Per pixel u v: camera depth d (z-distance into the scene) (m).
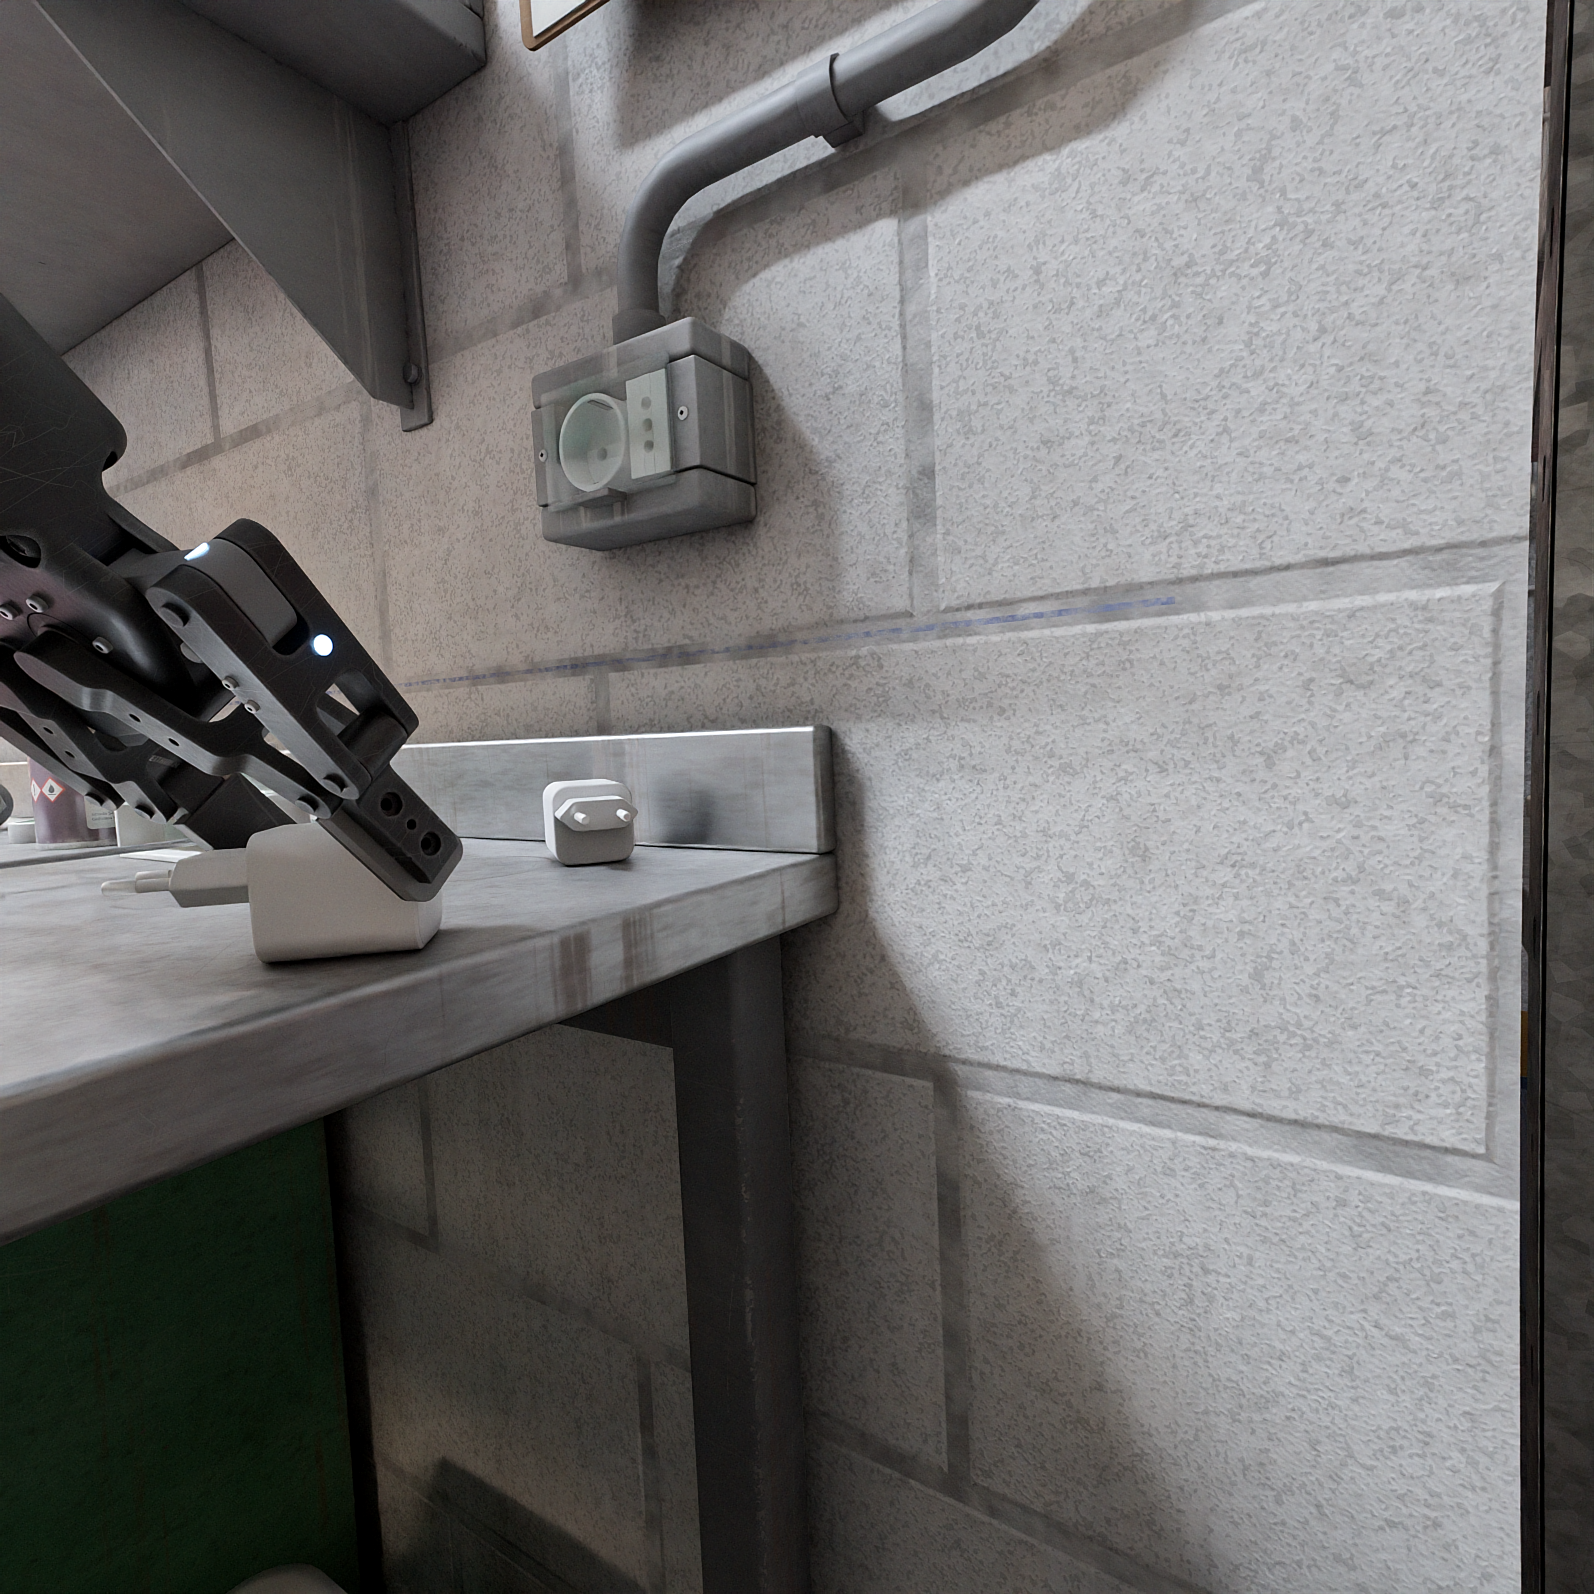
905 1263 0.422
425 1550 0.678
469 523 0.546
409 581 0.585
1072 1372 0.381
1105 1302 0.370
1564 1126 0.385
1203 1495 0.356
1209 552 0.323
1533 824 0.401
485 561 0.542
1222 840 0.329
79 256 0.674
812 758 0.406
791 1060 0.448
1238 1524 0.349
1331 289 0.297
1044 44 0.339
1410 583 0.292
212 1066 0.194
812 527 0.413
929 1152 0.409
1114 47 0.326
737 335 0.427
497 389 0.522
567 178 0.477
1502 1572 0.304
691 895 0.331
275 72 0.491
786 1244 0.422
